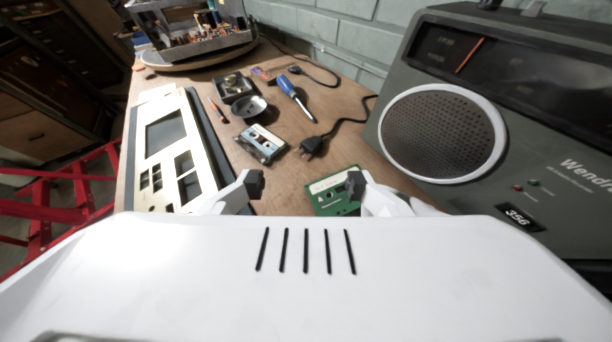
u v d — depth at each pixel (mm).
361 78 406
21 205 649
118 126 1621
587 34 77
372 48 341
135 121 317
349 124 300
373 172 233
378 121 220
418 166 194
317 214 189
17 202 644
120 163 255
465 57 112
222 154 254
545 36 79
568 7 140
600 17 129
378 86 376
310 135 284
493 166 128
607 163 80
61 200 1089
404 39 142
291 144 271
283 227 57
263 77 396
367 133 251
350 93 368
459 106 130
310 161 248
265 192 217
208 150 260
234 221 59
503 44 94
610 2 123
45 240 821
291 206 204
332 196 202
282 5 522
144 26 355
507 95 103
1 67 867
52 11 1588
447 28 113
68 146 1251
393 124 198
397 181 223
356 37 359
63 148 1239
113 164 1135
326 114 320
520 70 93
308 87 389
